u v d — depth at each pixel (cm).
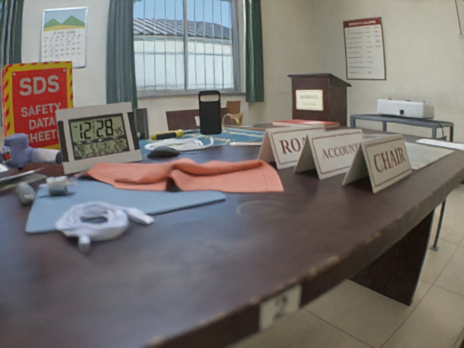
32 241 29.1
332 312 119.2
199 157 73.5
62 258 26.1
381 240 30.5
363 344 96.0
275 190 45.3
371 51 360.2
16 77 75.4
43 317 17.2
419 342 88.1
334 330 107.5
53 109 88.8
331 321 113.4
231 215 37.0
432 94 300.4
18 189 41.7
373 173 42.9
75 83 264.3
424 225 105.1
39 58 237.3
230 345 19.9
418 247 108.1
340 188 45.6
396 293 118.3
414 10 287.2
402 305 114.0
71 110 63.2
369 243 28.7
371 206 37.2
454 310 99.1
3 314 16.4
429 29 278.7
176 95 326.0
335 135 55.7
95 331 16.8
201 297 21.2
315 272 23.9
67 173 60.6
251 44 350.9
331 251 26.8
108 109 68.8
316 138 52.4
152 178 50.0
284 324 115.4
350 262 27.0
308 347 100.1
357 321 110.3
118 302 20.2
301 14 409.9
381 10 328.2
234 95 370.2
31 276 22.3
